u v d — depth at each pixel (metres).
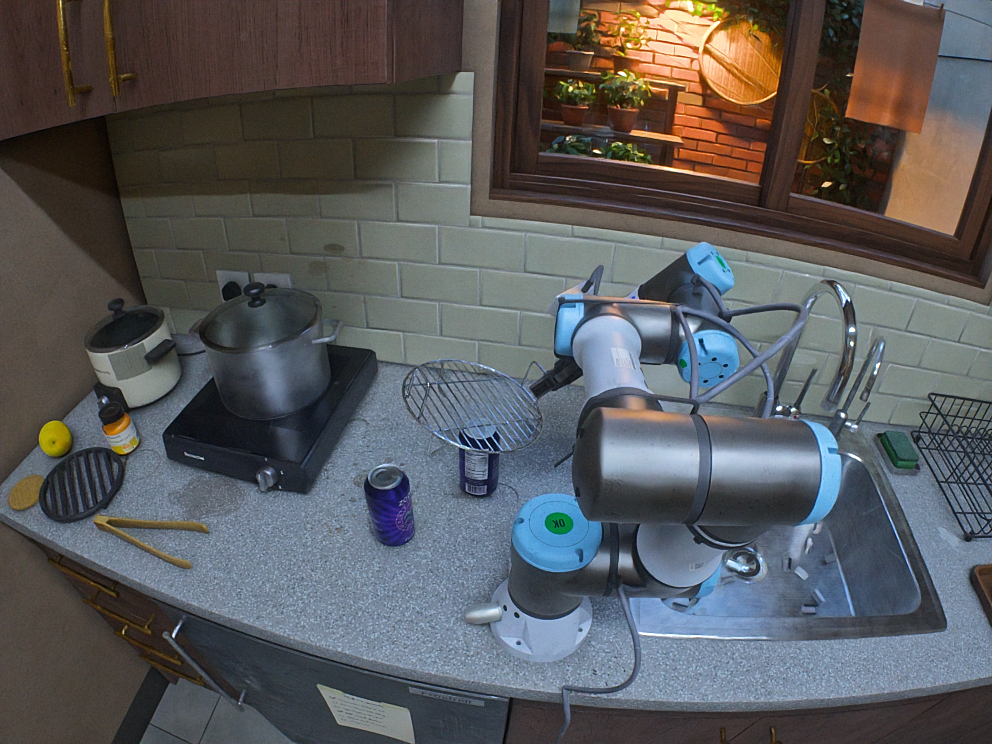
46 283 0.768
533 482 0.825
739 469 0.297
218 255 0.979
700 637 0.597
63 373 0.844
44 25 0.428
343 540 0.706
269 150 0.836
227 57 0.461
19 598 0.699
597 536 0.495
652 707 0.545
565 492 0.811
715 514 0.304
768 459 0.298
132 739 0.972
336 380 0.910
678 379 0.995
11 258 0.670
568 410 0.979
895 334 0.856
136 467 0.771
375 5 0.422
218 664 0.745
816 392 0.961
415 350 1.046
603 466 0.298
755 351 0.473
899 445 0.870
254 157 0.846
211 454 0.758
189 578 0.615
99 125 0.810
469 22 0.689
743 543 0.357
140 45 0.452
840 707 0.623
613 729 0.717
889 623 0.586
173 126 0.819
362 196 0.871
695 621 0.618
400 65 0.490
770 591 0.834
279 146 0.830
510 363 1.031
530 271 0.912
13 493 0.662
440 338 1.021
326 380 0.882
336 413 0.847
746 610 0.804
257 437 0.774
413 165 0.828
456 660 0.570
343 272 0.965
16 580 0.698
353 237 0.920
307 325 0.792
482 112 0.773
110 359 0.804
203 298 1.048
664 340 0.488
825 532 0.944
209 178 0.879
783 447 0.302
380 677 0.595
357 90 0.760
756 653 0.575
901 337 0.857
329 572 0.659
